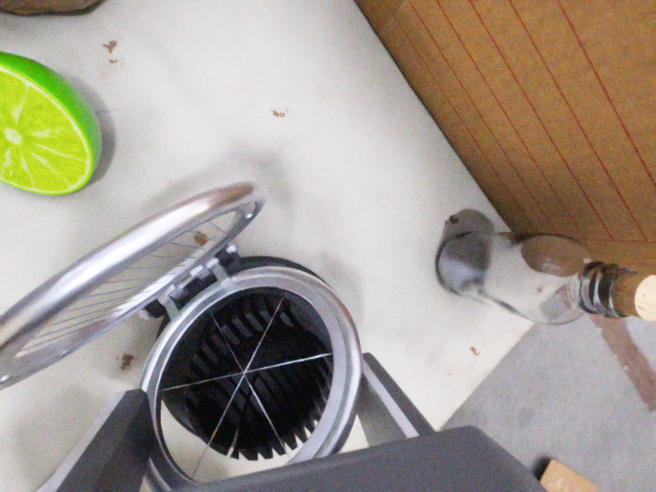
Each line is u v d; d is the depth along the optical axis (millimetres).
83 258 62
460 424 1146
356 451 64
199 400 146
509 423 1204
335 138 185
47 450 158
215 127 168
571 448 1295
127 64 156
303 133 180
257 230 177
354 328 123
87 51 152
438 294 210
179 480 110
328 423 108
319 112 182
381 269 198
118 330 163
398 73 193
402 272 202
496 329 224
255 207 114
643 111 115
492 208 216
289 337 168
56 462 160
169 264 167
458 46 151
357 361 115
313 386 159
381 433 102
